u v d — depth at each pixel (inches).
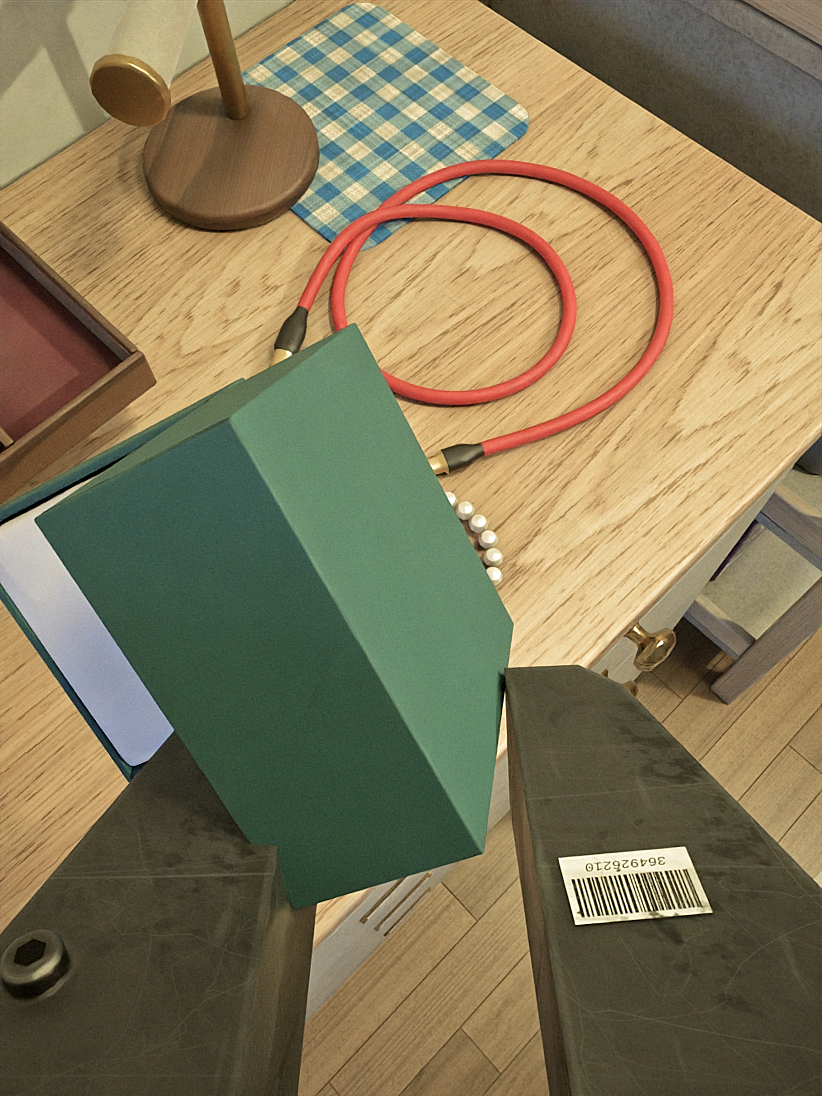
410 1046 45.30
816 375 20.76
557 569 18.98
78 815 17.19
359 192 23.25
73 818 17.17
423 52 25.28
